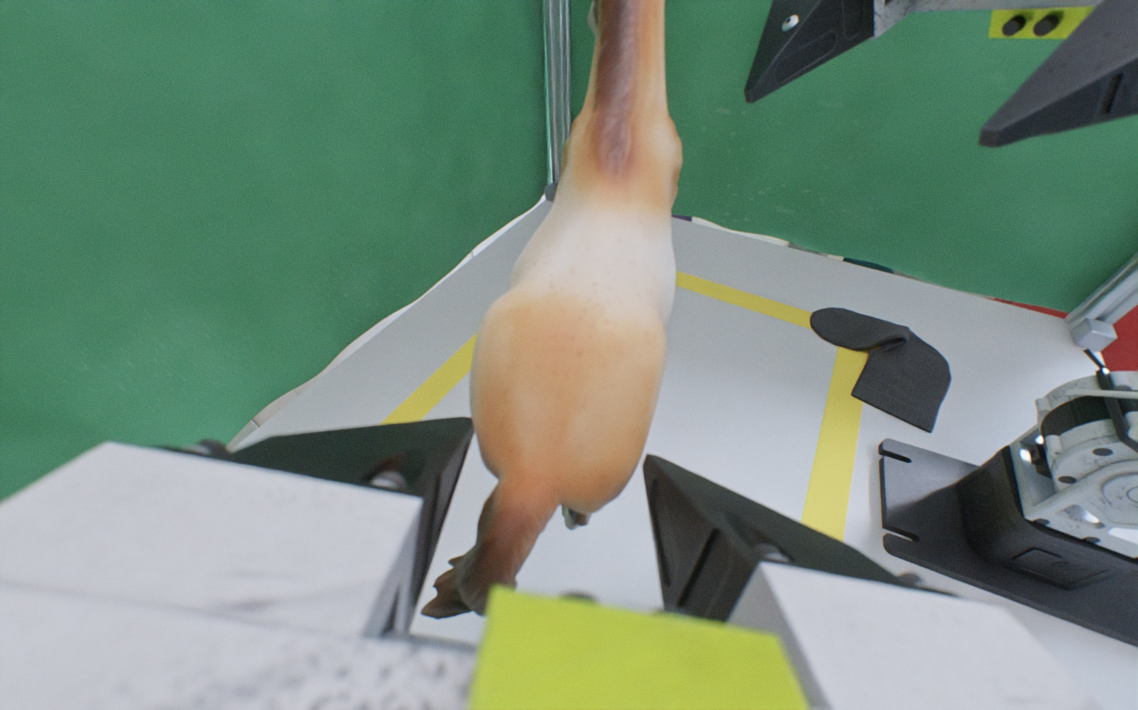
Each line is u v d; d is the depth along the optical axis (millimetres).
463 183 668
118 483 53
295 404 523
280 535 52
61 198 316
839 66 572
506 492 103
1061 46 106
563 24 674
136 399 391
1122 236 537
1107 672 334
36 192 304
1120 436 272
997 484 375
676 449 473
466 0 555
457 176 651
